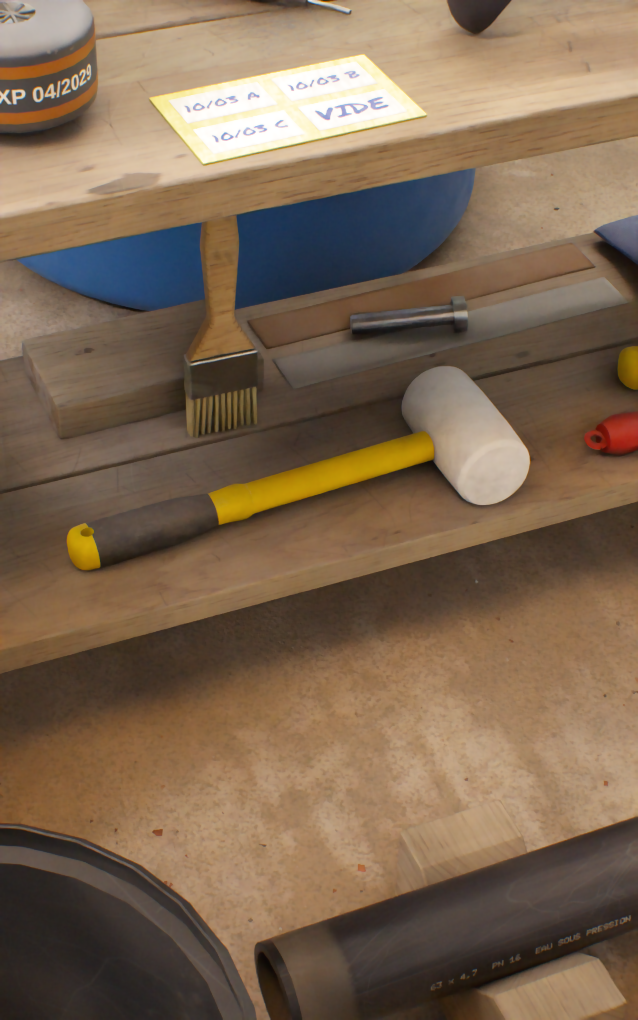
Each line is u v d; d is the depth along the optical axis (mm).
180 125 898
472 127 909
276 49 966
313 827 1219
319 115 908
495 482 1231
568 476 1275
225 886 1181
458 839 1101
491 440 1213
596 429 1290
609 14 1007
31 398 1330
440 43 975
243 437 1300
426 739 1282
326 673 1329
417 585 1403
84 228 856
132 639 1352
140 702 1303
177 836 1211
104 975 931
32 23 860
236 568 1195
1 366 1359
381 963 1006
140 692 1311
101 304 1686
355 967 1002
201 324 1355
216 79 939
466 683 1325
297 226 1595
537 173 1885
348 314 1420
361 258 1650
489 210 1827
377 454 1237
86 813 1224
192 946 872
